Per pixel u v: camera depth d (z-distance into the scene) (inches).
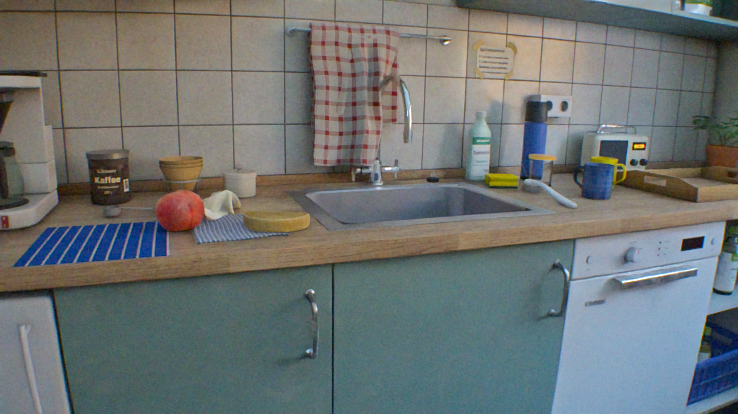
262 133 58.59
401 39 61.79
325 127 58.02
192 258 34.21
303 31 55.53
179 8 52.67
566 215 47.65
